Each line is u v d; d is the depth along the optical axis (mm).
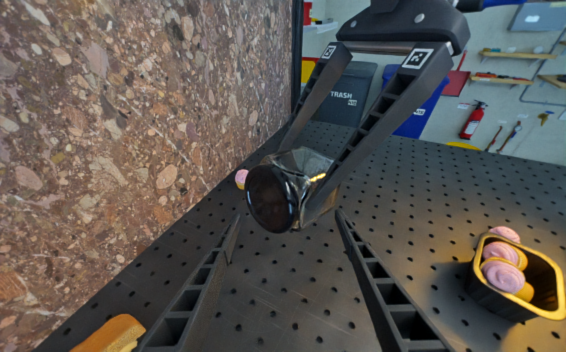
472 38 1937
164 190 571
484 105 2095
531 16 1669
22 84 305
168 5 455
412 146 962
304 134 1068
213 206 685
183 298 104
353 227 145
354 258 125
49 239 379
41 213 360
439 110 2350
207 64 589
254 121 880
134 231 524
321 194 172
